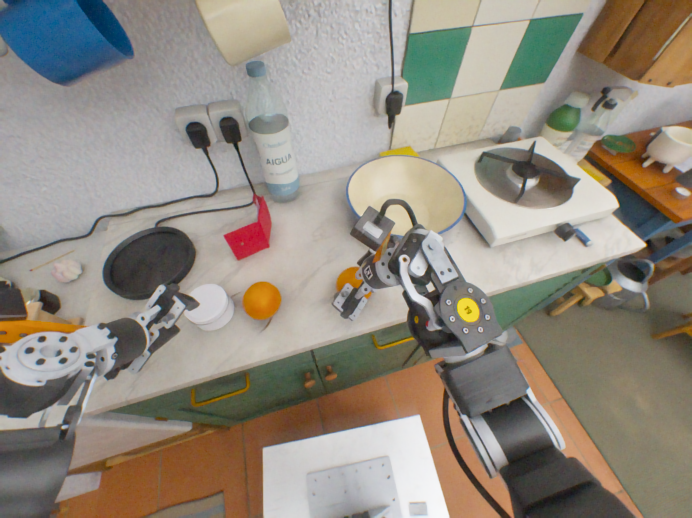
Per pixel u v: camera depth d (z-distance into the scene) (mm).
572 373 1279
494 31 611
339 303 432
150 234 640
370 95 658
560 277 729
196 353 501
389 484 686
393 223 352
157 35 467
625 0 603
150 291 547
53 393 250
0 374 234
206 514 1005
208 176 705
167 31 466
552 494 219
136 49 473
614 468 1081
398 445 739
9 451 228
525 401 290
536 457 265
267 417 1186
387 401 1219
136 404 535
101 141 570
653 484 1053
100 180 633
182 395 574
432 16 553
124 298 563
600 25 656
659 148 883
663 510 1012
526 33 636
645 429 1154
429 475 703
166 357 497
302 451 732
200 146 577
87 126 542
